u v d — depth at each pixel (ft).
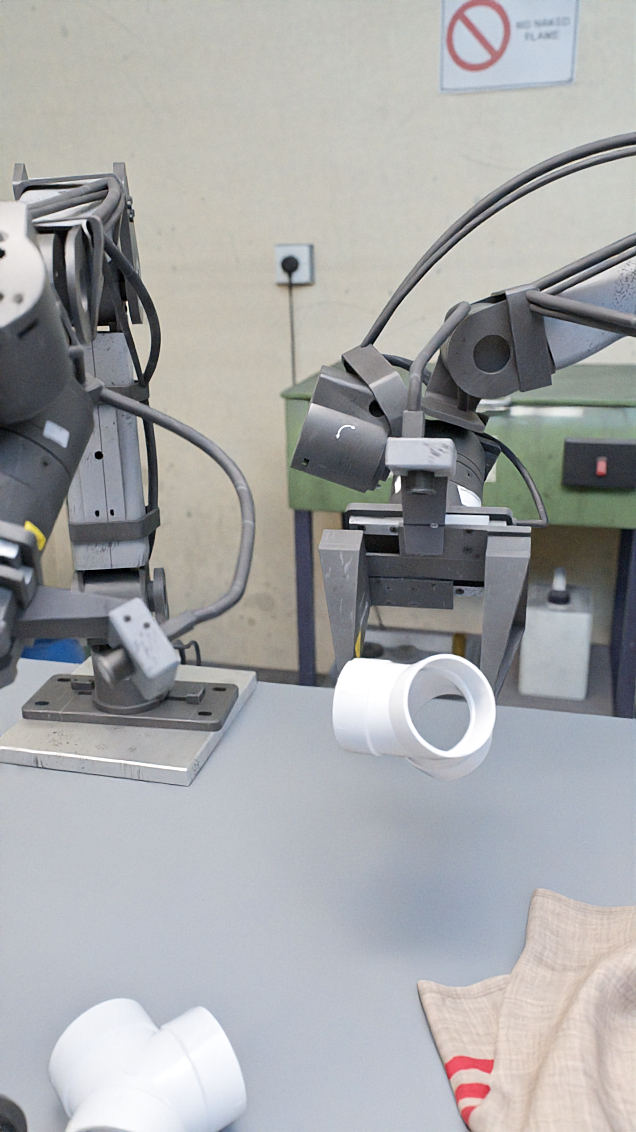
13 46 7.658
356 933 1.962
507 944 1.924
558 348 1.894
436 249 1.954
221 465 1.583
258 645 8.962
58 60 7.597
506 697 6.960
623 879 2.108
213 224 7.704
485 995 1.780
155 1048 1.486
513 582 1.712
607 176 6.814
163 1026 1.549
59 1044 1.531
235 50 7.208
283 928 1.981
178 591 8.999
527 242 7.106
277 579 8.663
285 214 7.520
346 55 7.010
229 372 8.102
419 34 6.834
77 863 2.204
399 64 6.934
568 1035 1.556
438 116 6.980
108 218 1.754
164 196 7.736
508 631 1.706
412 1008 1.772
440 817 2.342
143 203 7.803
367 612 1.921
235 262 7.761
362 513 1.858
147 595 2.605
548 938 1.899
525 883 2.101
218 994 1.815
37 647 7.321
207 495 8.564
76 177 2.043
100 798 2.456
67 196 1.816
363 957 1.898
